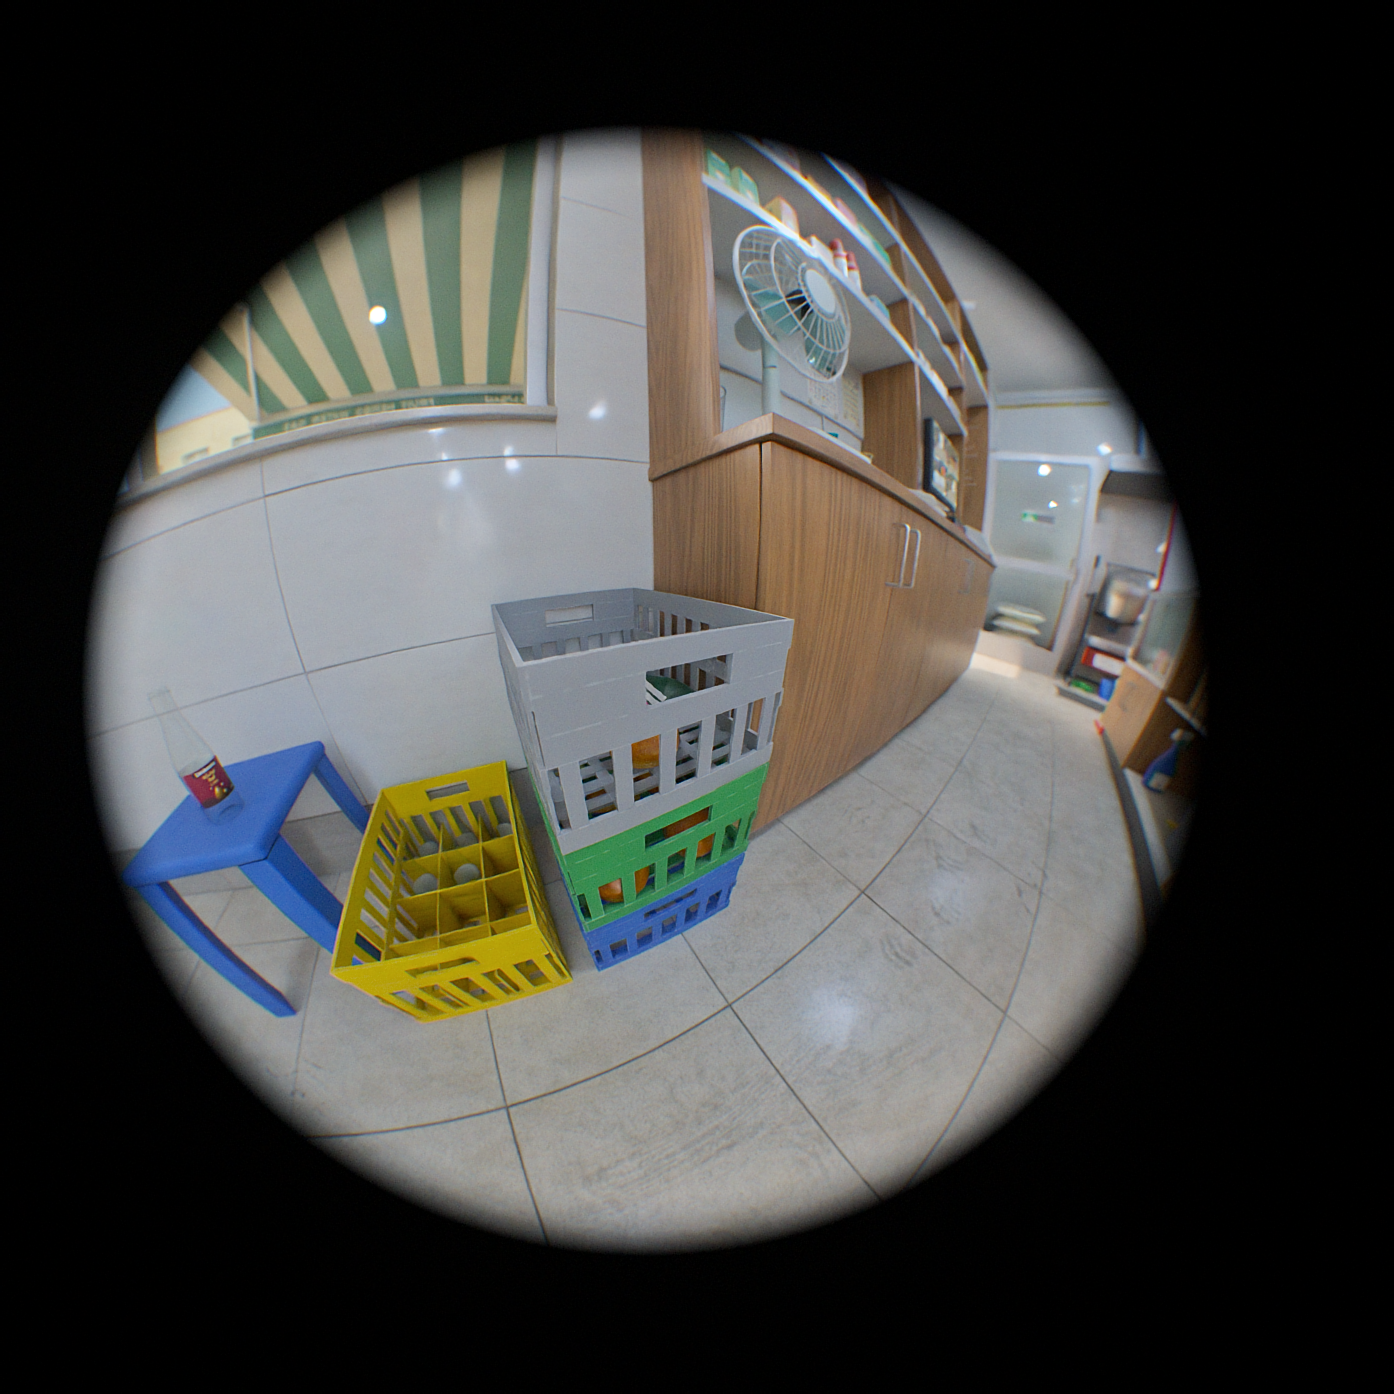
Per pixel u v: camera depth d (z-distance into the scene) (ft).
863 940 1.451
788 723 1.769
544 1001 1.271
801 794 2.284
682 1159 0.555
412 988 0.876
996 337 2.916
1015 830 1.833
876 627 1.943
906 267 1.288
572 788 0.845
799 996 1.230
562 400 1.465
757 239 0.913
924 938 1.329
